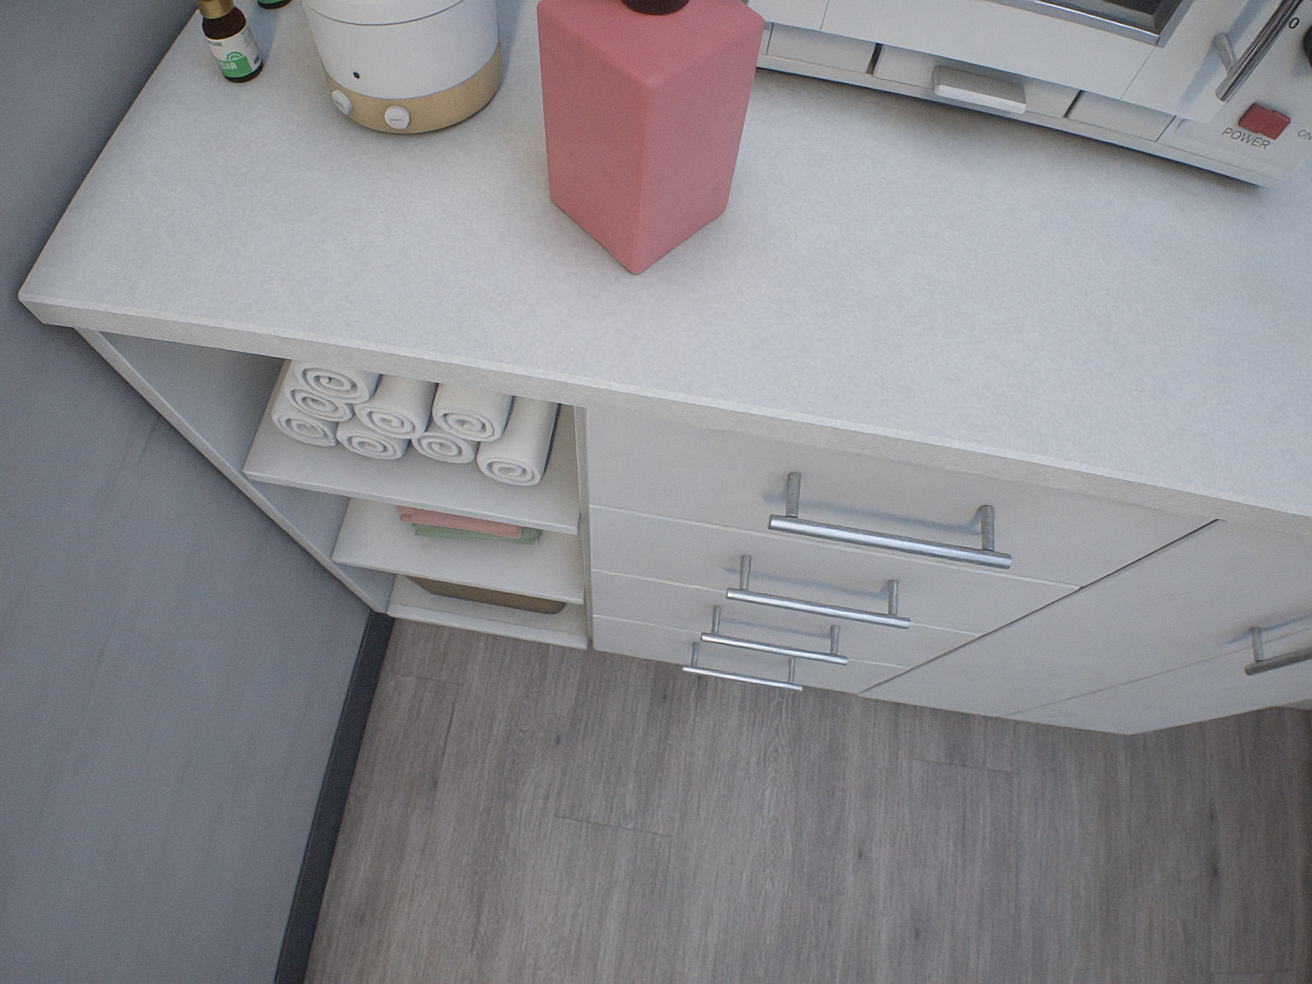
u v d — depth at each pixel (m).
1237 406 0.418
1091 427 0.404
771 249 0.436
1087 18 0.379
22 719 0.456
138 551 0.565
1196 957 1.100
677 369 0.402
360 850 1.104
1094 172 0.482
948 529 0.522
